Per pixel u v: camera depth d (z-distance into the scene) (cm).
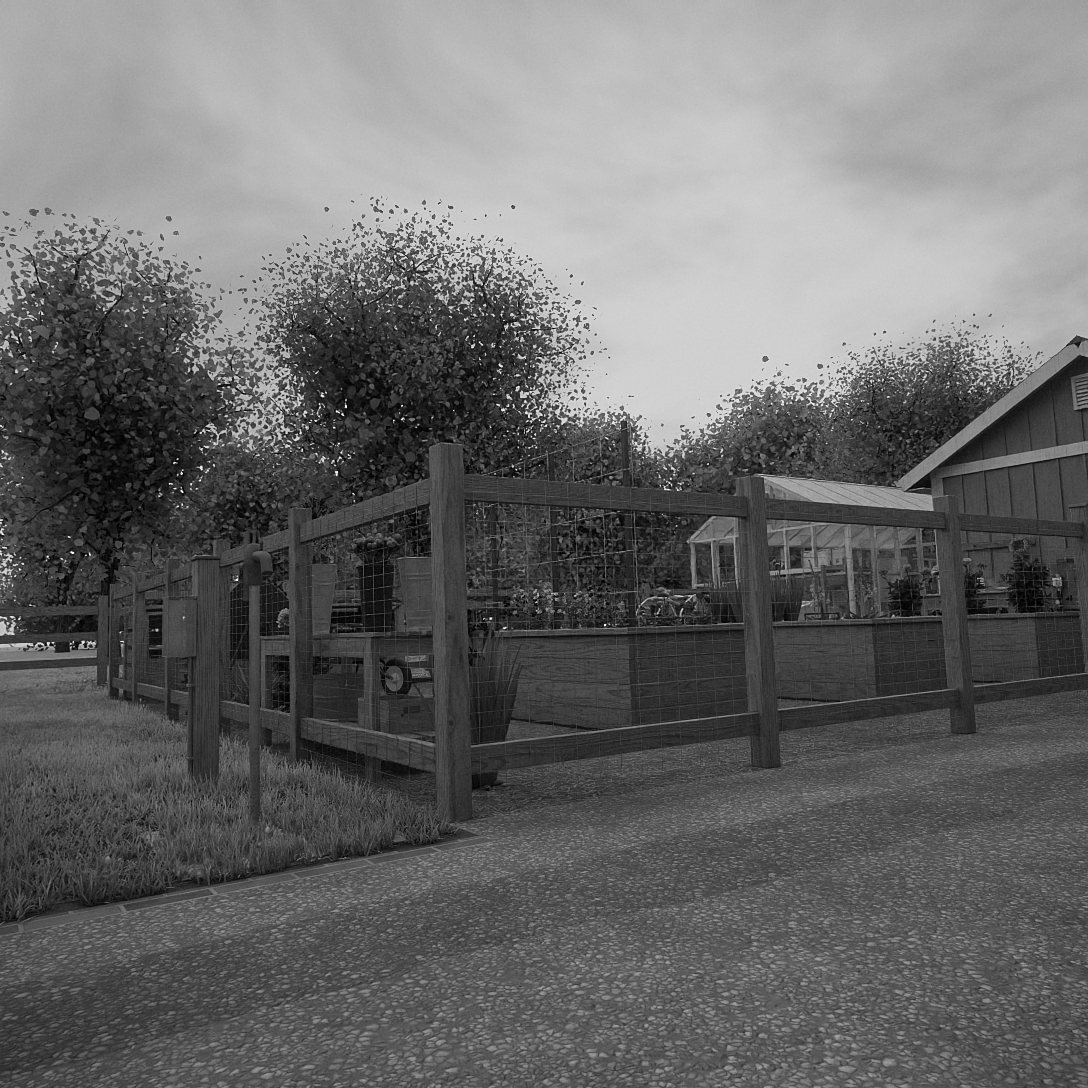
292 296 2311.4
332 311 2361.7
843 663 625.6
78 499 2732.8
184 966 164.3
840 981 147.7
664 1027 133.1
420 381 2328.0
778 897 193.3
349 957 166.0
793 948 163.2
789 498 1449.2
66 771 412.5
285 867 232.1
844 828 254.1
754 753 365.9
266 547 462.3
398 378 2429.4
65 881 224.7
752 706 367.4
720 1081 116.9
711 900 192.8
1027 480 1060.4
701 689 512.1
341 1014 141.4
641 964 158.0
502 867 225.1
